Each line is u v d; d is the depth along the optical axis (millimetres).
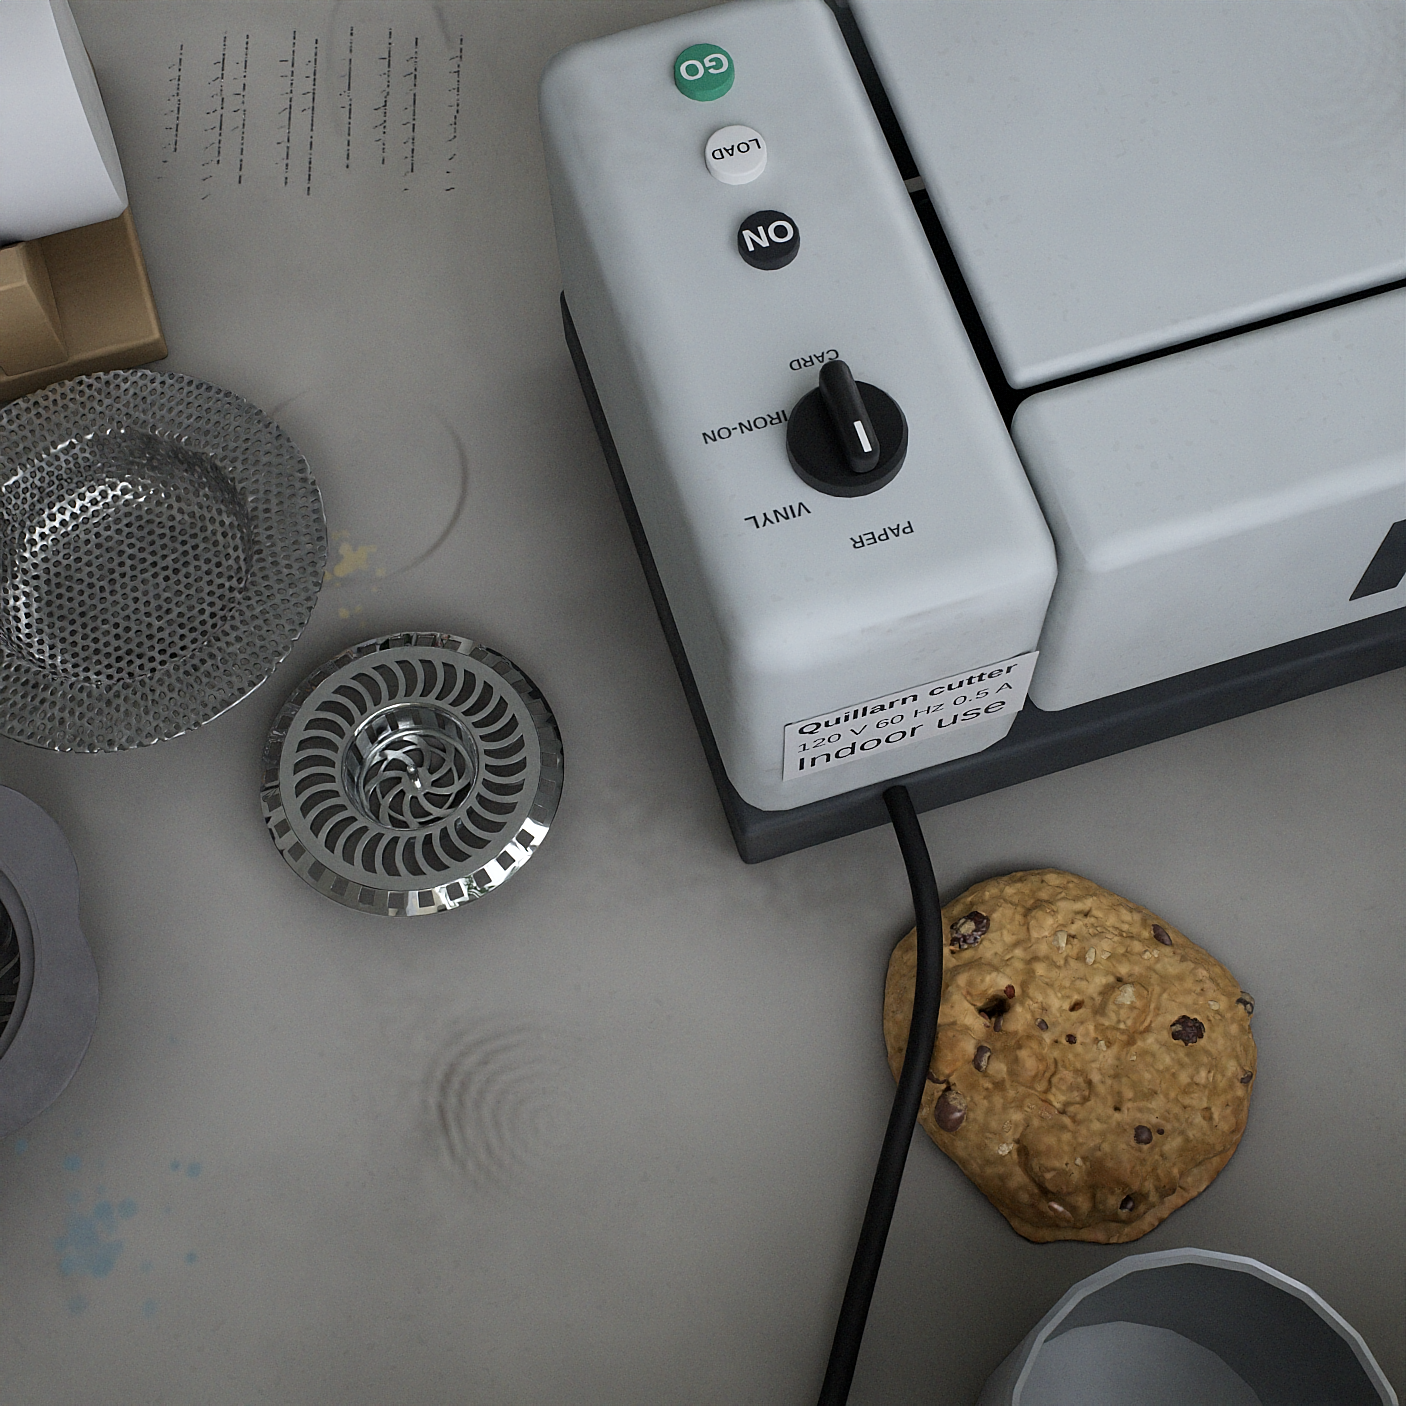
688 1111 559
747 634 466
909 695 500
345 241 661
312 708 585
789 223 496
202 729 601
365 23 691
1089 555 468
